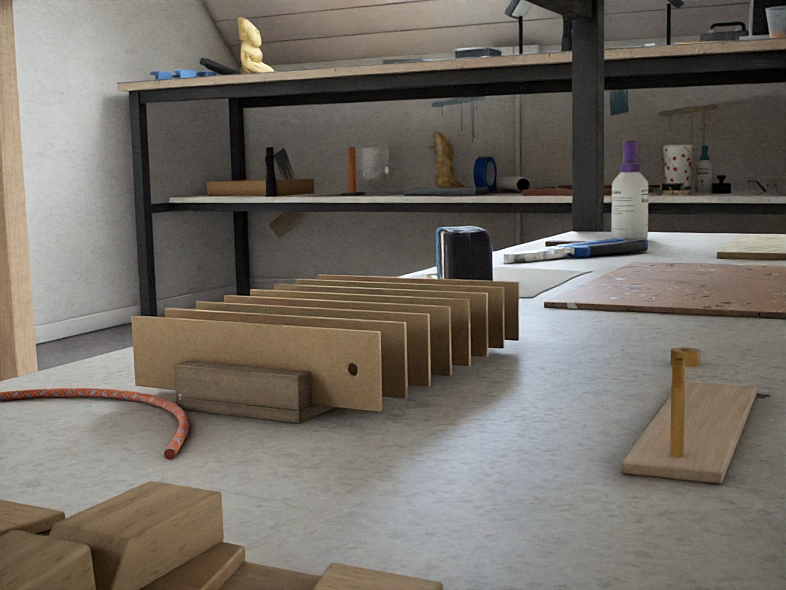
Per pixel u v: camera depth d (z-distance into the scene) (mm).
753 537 304
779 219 3098
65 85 3093
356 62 3679
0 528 248
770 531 309
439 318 510
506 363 569
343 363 448
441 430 433
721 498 340
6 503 267
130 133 3368
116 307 3341
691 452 376
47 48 3020
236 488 362
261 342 466
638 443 389
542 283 911
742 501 336
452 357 539
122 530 212
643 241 1173
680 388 367
